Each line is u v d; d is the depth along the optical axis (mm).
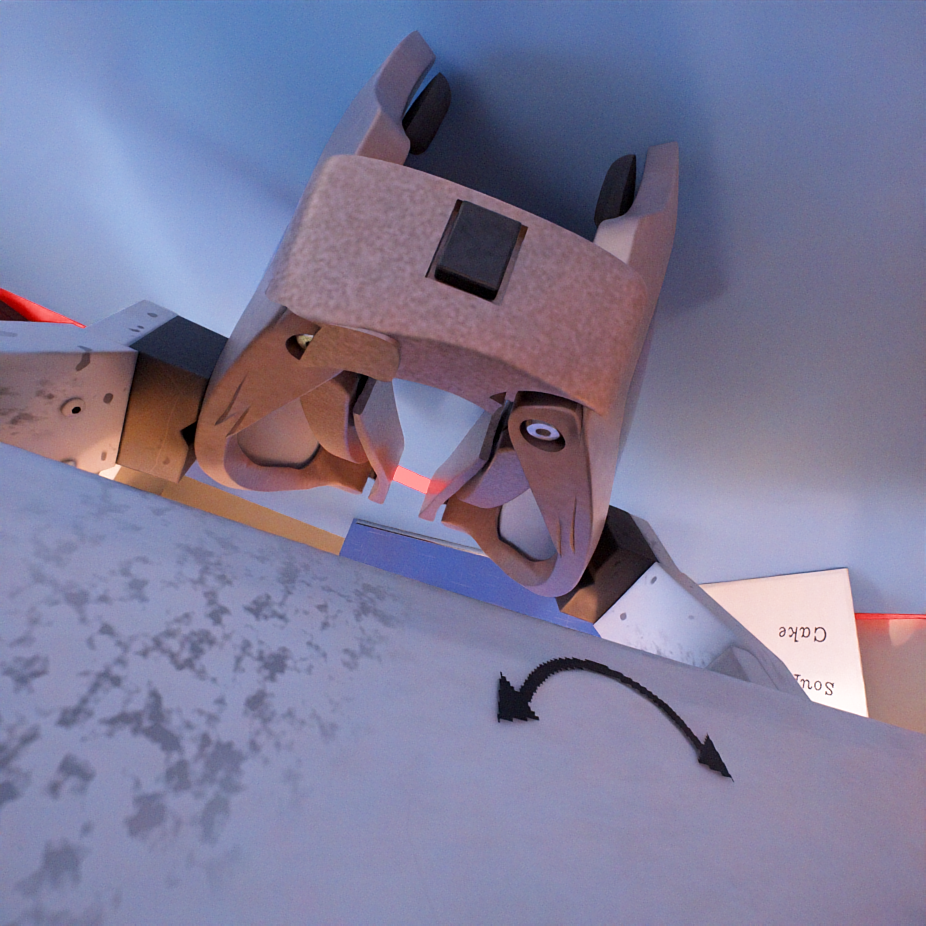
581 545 51
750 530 188
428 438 201
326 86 78
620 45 61
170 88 86
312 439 123
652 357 115
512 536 118
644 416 139
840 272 80
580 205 84
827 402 110
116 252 142
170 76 84
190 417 60
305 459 121
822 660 194
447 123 78
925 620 217
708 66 60
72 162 111
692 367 114
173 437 61
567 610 86
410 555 373
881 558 175
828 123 62
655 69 62
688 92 64
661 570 80
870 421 111
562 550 55
